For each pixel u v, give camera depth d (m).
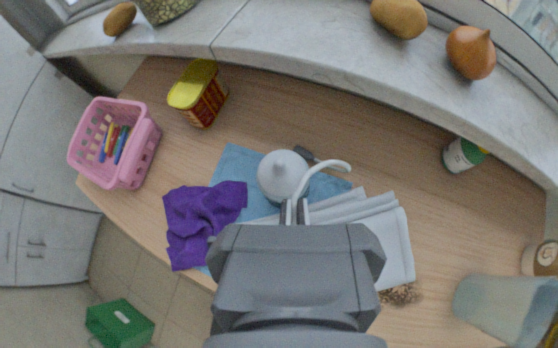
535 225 0.214
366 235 0.116
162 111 0.384
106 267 1.056
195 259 0.275
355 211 0.247
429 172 0.293
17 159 0.435
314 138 0.331
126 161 0.267
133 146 0.274
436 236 0.260
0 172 0.342
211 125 0.352
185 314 0.939
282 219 0.157
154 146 0.346
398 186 0.293
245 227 0.131
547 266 0.122
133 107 0.310
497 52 0.169
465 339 0.183
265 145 0.336
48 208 0.687
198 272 0.283
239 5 0.247
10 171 0.400
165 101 0.392
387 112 0.333
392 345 0.213
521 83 0.167
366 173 0.305
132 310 0.913
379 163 0.307
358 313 0.073
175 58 0.444
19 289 0.397
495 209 0.252
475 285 0.217
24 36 0.395
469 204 0.265
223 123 0.357
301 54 0.200
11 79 0.308
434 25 0.207
